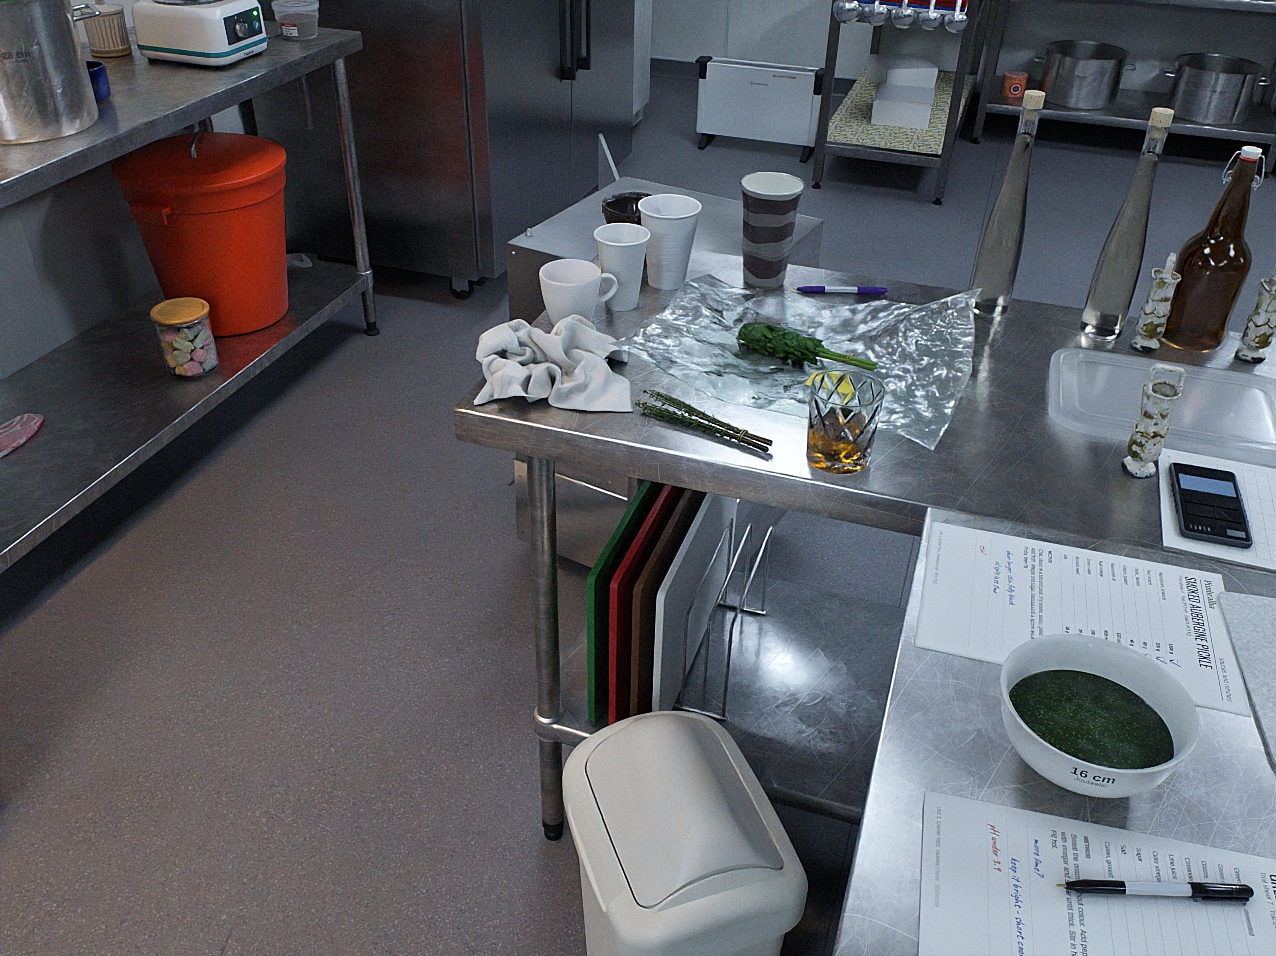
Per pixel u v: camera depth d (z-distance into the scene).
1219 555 1.178
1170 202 4.612
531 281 2.156
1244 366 1.536
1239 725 0.983
